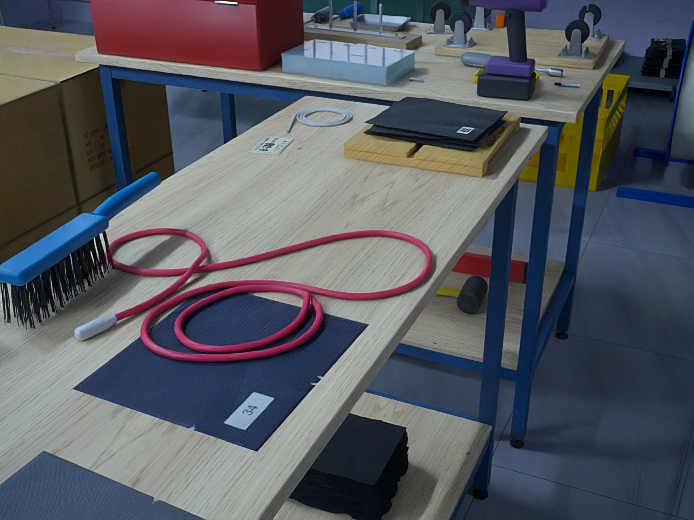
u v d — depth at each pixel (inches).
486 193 46.46
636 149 138.66
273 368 31.82
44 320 35.04
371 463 56.47
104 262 38.45
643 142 144.91
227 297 36.53
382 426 59.84
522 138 54.30
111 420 29.19
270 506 25.66
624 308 96.34
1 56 83.61
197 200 45.90
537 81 65.16
